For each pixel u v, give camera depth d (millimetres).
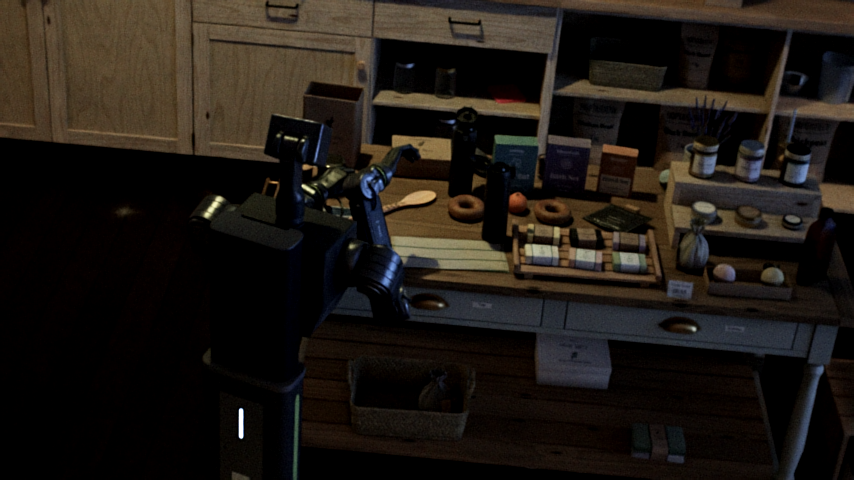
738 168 3928
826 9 5286
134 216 5437
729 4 5227
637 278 3707
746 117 5864
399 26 5326
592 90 5493
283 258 3030
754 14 5195
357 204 3492
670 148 5706
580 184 4064
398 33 5340
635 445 4054
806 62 5829
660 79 5489
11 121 5638
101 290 5005
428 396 4135
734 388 4394
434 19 5303
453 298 3730
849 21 5202
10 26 5429
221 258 3093
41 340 4736
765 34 5643
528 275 3704
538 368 4307
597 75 5501
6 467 4202
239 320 3155
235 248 3064
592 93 5470
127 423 4408
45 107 5588
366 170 3532
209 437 3343
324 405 4183
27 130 5645
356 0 5283
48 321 4829
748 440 4193
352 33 5352
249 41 5393
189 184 5670
